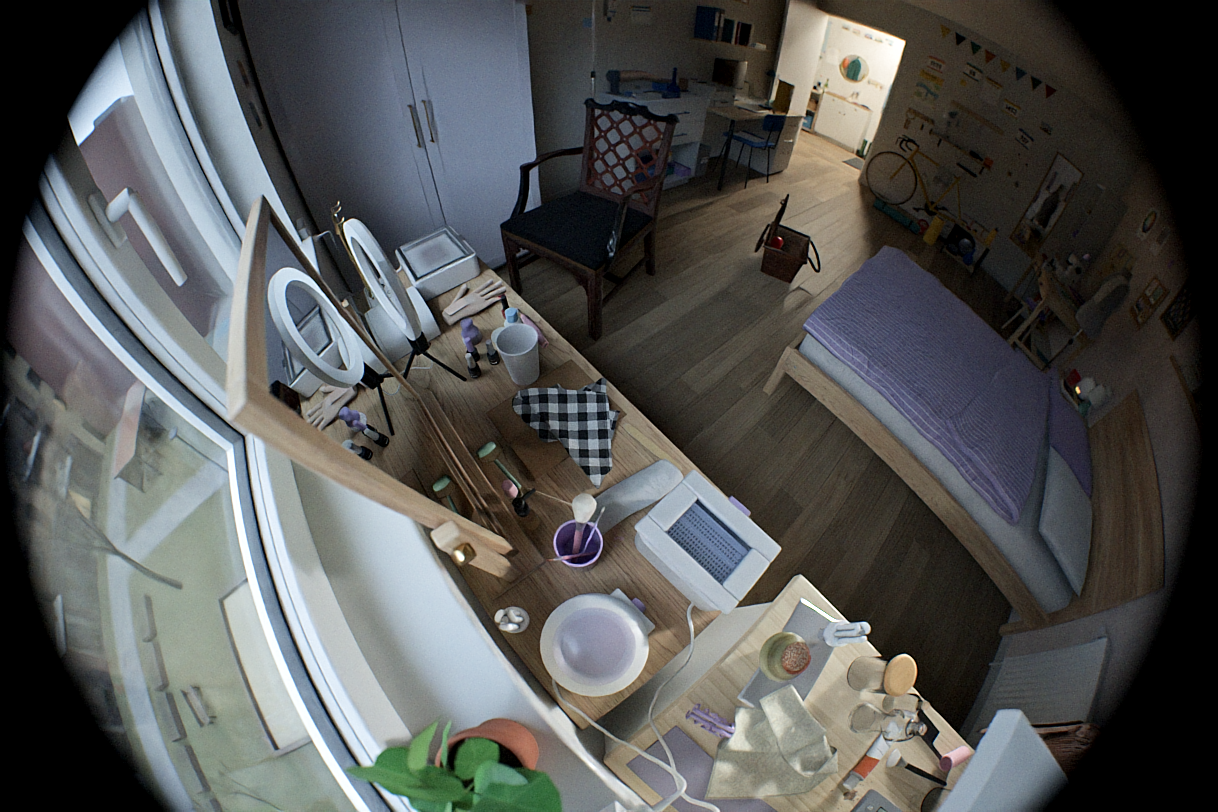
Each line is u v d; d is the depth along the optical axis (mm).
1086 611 464
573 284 2143
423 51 1001
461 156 1506
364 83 952
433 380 819
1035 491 897
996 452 951
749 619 571
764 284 2205
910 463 1179
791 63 2802
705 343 1897
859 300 1440
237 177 543
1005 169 1975
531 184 1886
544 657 445
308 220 1160
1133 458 526
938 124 2355
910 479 1207
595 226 1602
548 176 2541
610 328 1942
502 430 746
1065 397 1150
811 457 1532
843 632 404
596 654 472
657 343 1889
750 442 1577
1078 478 839
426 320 847
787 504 1412
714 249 2401
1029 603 753
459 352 867
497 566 456
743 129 3155
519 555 594
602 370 1786
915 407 1114
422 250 988
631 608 493
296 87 769
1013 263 2445
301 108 846
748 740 386
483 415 769
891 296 1484
